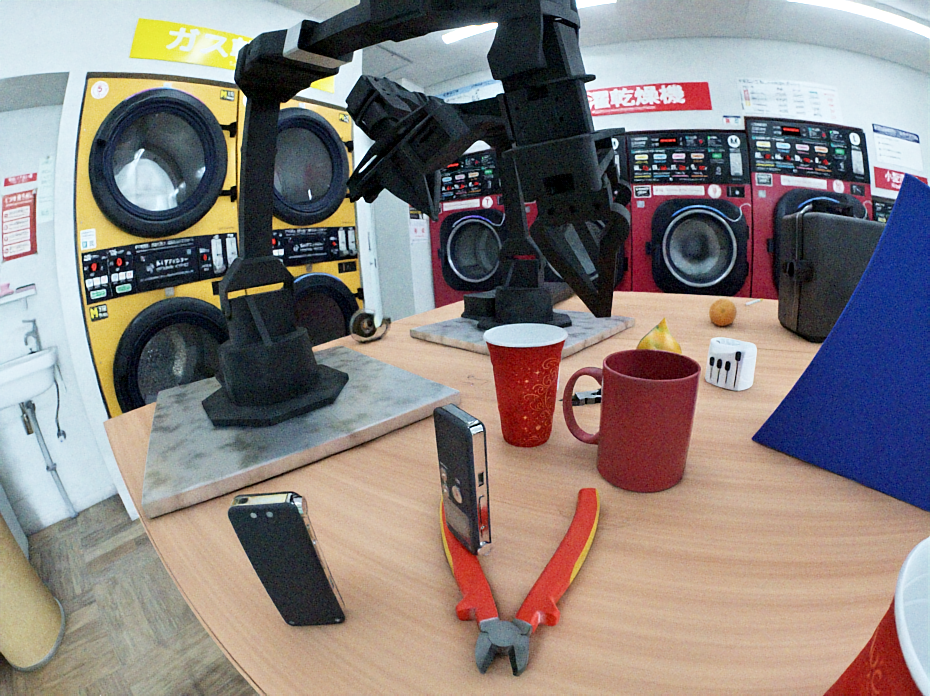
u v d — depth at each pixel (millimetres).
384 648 145
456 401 453
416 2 157
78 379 883
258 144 352
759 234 2049
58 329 950
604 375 277
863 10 719
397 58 2397
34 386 685
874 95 1239
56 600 451
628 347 652
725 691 93
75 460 995
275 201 1658
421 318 1050
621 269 2549
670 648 129
